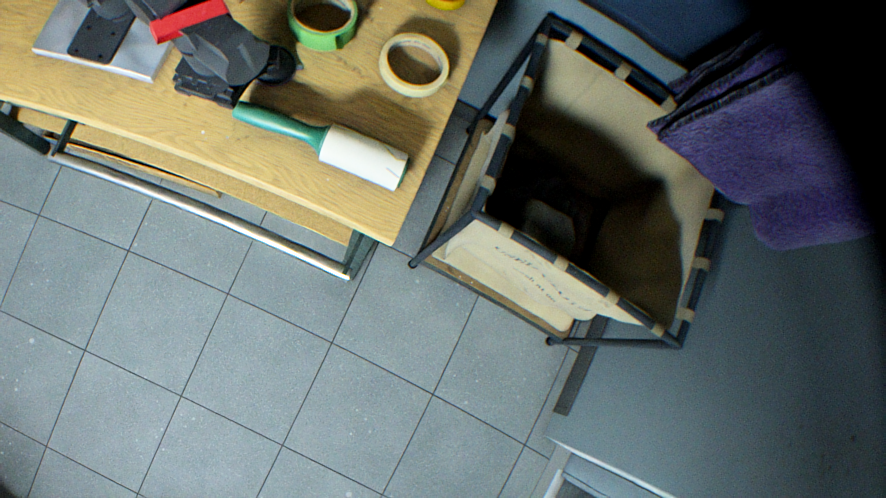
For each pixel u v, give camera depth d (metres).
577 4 0.726
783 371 0.648
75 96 0.778
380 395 1.638
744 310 0.793
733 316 0.827
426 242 1.437
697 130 0.487
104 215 1.673
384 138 0.726
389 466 1.665
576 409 1.427
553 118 1.069
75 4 0.734
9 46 0.777
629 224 1.175
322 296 1.620
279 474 1.717
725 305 0.861
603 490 1.304
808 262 0.612
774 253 0.717
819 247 0.583
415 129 0.717
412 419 1.634
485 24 0.667
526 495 1.613
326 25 0.707
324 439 1.681
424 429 1.633
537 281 1.131
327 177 0.748
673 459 0.911
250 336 1.668
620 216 1.203
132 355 1.727
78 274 1.713
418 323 1.590
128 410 1.755
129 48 0.737
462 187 1.390
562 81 0.927
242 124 0.752
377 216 0.747
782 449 0.611
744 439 0.714
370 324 1.611
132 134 0.778
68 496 1.827
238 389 1.696
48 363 1.770
